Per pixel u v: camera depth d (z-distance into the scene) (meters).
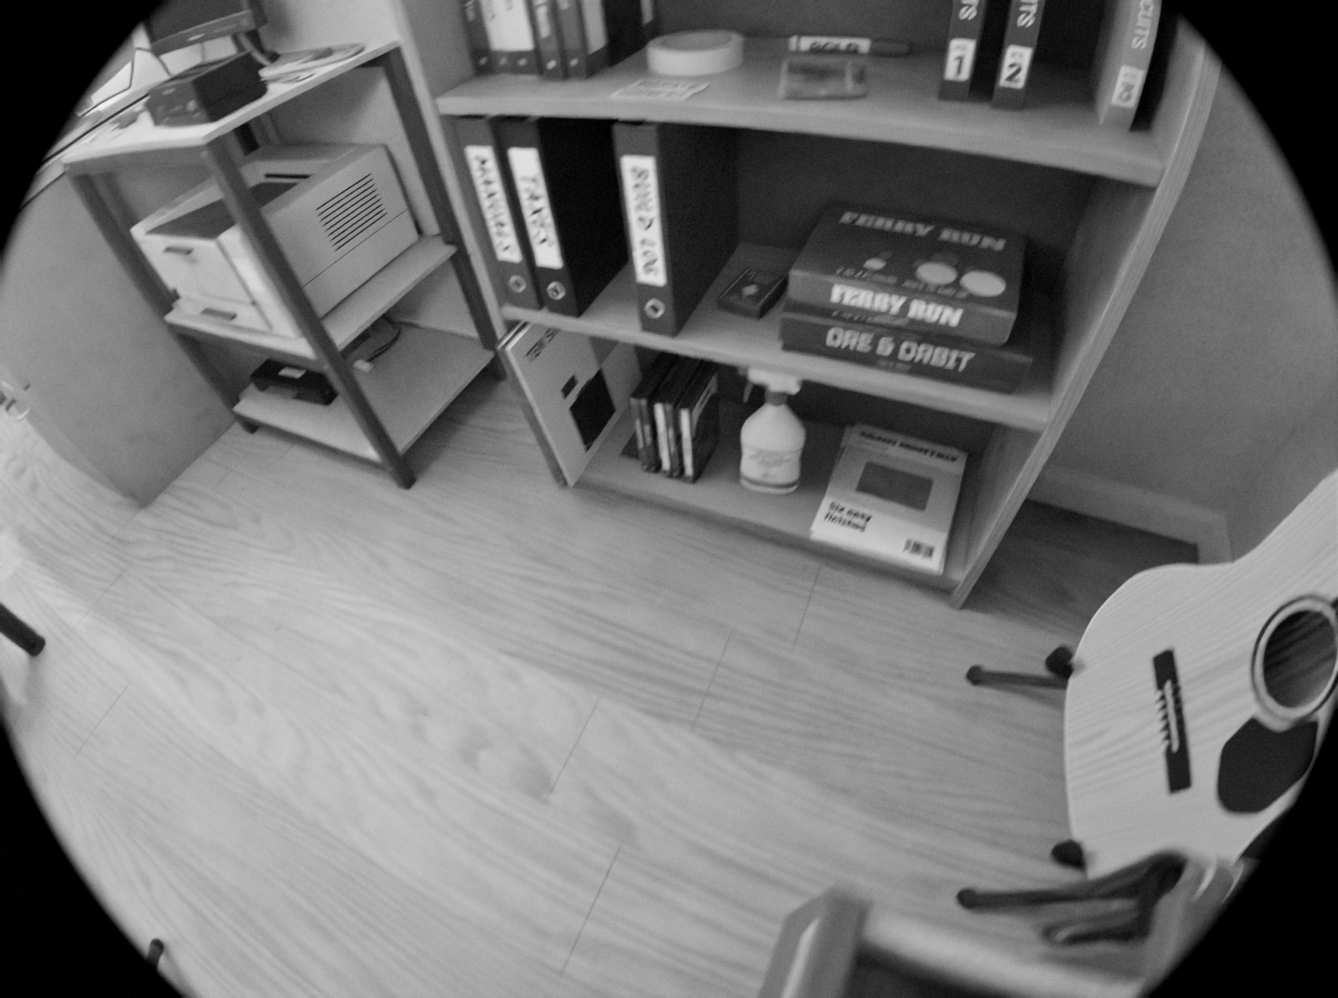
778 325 0.818
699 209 0.773
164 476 1.329
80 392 1.105
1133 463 0.975
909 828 0.788
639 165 0.649
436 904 0.772
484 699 0.961
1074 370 0.607
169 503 1.308
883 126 0.515
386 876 0.798
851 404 1.122
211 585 1.148
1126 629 0.666
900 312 0.685
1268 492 0.842
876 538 0.980
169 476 1.340
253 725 0.954
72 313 1.047
